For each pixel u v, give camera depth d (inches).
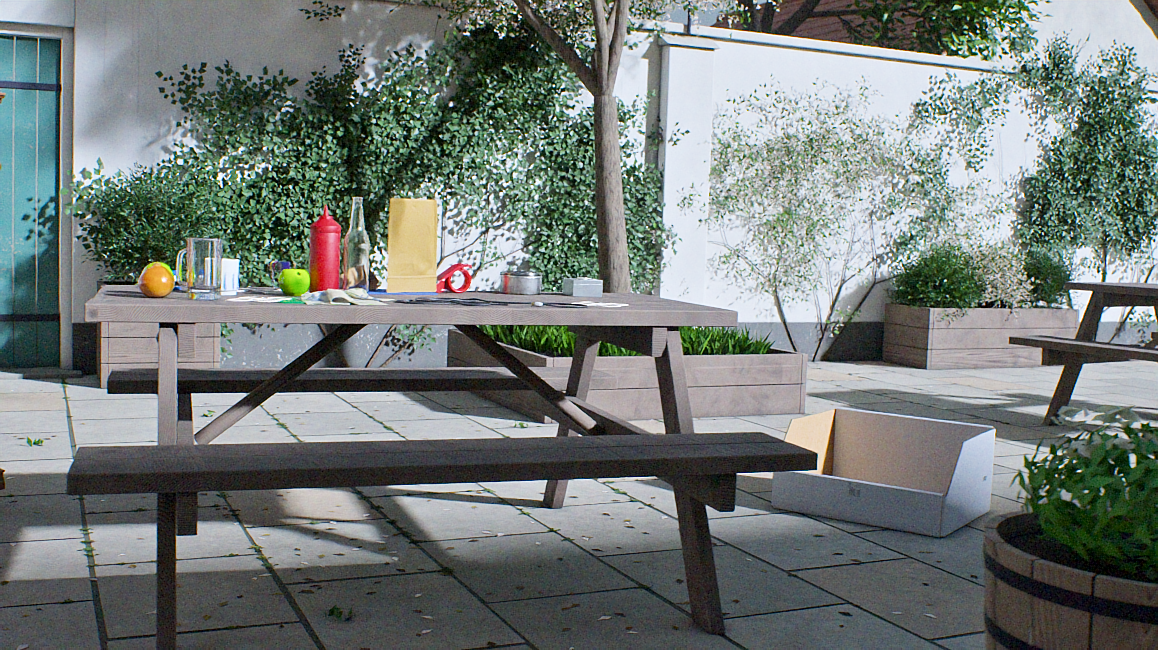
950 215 368.50
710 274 334.75
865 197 354.51
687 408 119.17
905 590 126.64
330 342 123.63
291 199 280.06
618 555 137.11
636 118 321.11
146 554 129.80
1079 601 78.32
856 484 155.39
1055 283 365.50
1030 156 380.13
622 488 172.09
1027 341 242.93
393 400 247.66
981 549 144.36
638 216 319.64
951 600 123.54
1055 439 226.97
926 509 149.97
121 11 265.78
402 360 299.73
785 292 345.63
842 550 142.10
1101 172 387.48
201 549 132.69
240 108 276.41
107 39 265.10
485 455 101.07
